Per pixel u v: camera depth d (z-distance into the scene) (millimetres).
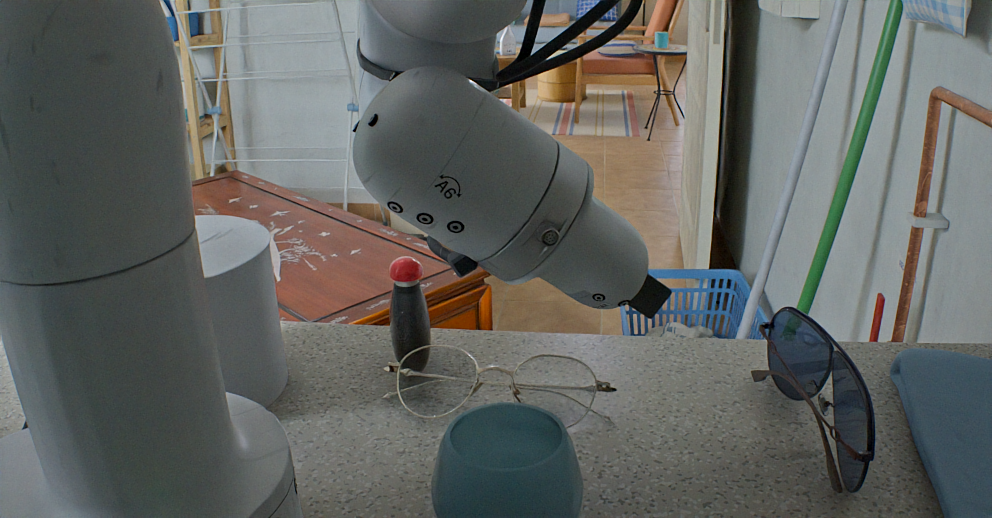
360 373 523
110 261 238
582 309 2659
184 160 262
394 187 366
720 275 2316
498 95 5409
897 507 378
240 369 459
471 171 366
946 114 1011
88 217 229
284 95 3372
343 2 3192
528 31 400
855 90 1428
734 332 2477
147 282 249
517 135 377
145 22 229
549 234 379
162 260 254
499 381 511
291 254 2076
